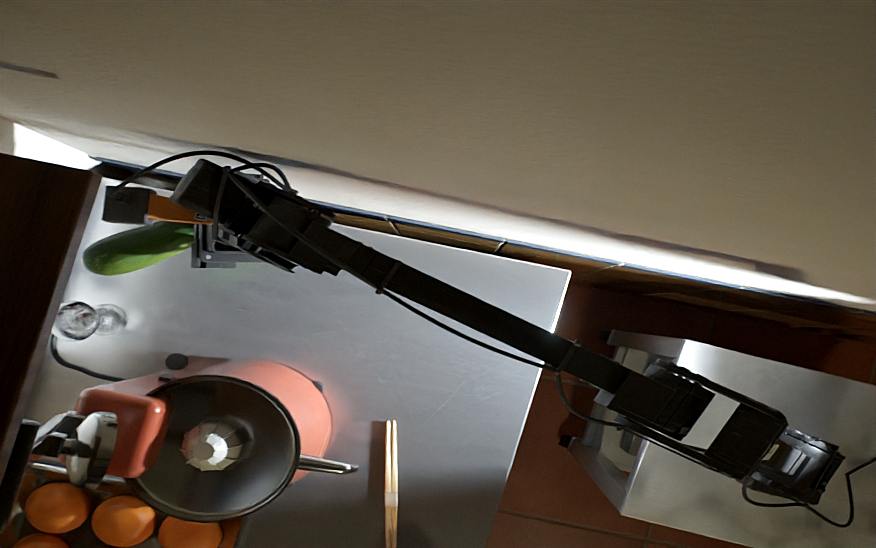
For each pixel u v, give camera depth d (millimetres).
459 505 1484
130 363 1492
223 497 1246
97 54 677
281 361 1493
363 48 512
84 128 1160
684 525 1591
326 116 743
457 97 585
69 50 683
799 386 1601
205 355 1493
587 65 460
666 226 990
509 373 1492
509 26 423
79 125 1139
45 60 744
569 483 2378
